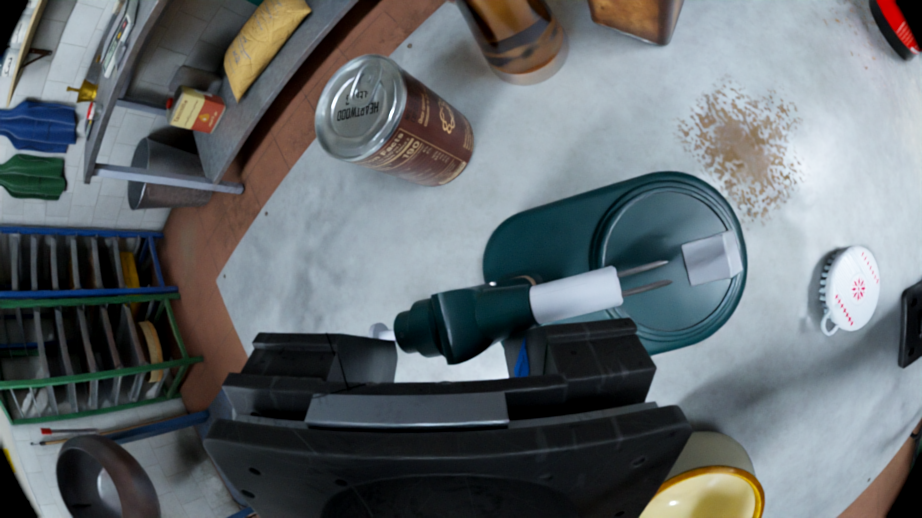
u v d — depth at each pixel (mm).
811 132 206
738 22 227
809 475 189
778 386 218
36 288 1035
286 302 419
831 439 184
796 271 216
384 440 64
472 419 69
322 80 1475
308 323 404
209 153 1514
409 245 351
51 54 669
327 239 392
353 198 378
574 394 84
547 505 62
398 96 225
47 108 829
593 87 284
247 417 73
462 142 303
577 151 291
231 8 1325
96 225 1614
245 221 1663
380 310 363
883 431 146
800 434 202
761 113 226
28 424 794
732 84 236
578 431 64
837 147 194
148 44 1136
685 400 252
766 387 223
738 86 233
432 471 63
